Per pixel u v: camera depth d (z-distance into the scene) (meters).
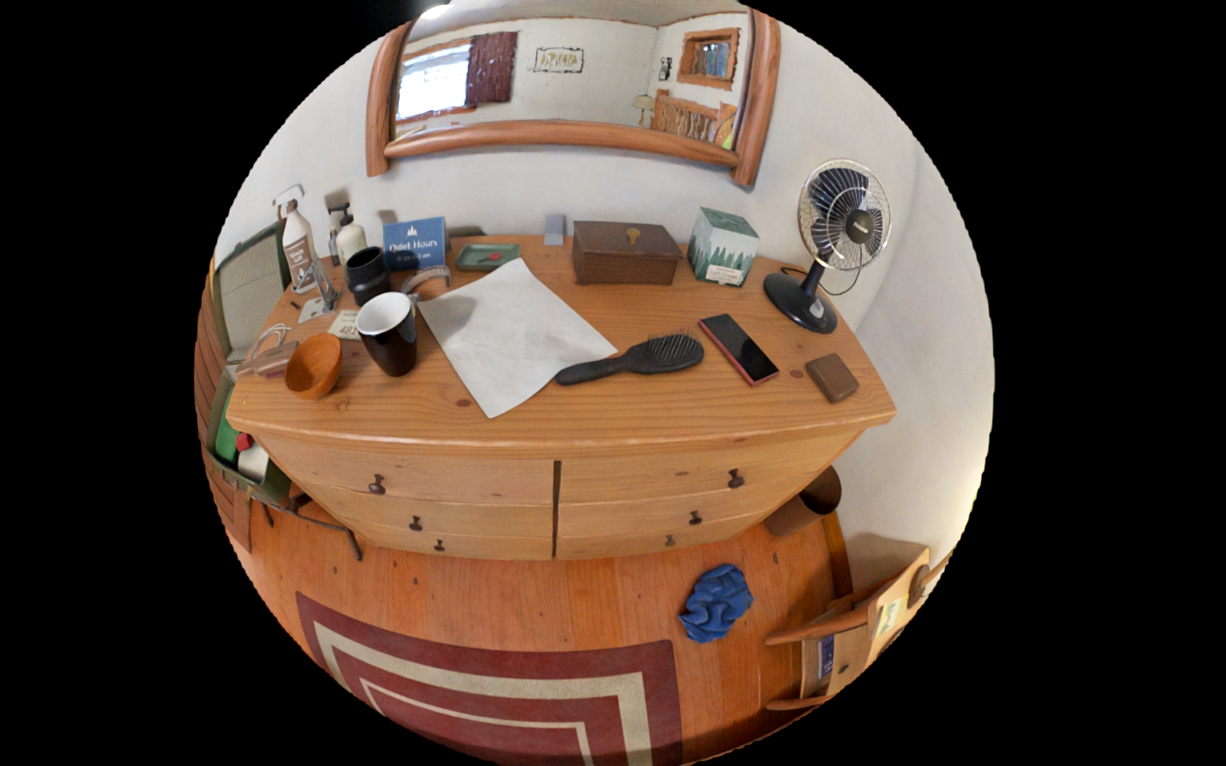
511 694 0.709
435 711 0.554
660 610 0.994
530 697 0.712
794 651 0.816
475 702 0.649
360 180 0.563
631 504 0.650
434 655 0.757
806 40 0.252
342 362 0.414
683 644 0.900
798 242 0.819
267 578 0.618
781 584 1.047
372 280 0.512
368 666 0.604
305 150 0.416
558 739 0.569
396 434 0.395
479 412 0.435
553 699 0.718
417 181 0.614
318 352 0.429
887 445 0.912
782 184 0.684
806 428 0.478
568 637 0.905
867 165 0.578
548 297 0.600
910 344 0.802
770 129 0.568
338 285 0.586
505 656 0.818
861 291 0.959
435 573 0.984
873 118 0.419
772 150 0.613
